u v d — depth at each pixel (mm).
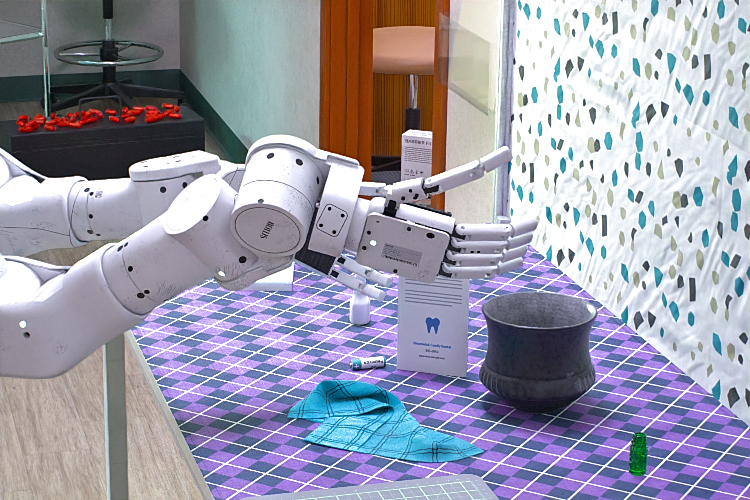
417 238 1860
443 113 4343
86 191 2423
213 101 7104
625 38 2765
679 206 2629
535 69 3122
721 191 2502
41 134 6163
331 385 2528
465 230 1857
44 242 2449
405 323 2625
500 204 3301
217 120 7035
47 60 6650
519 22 3178
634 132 2758
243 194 1853
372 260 1897
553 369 2450
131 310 1957
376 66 6017
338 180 1875
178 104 7434
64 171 6229
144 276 1928
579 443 2411
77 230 2429
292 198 1844
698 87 2545
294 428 2443
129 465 4280
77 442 4398
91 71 7671
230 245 1898
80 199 2419
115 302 1944
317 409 2484
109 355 3153
